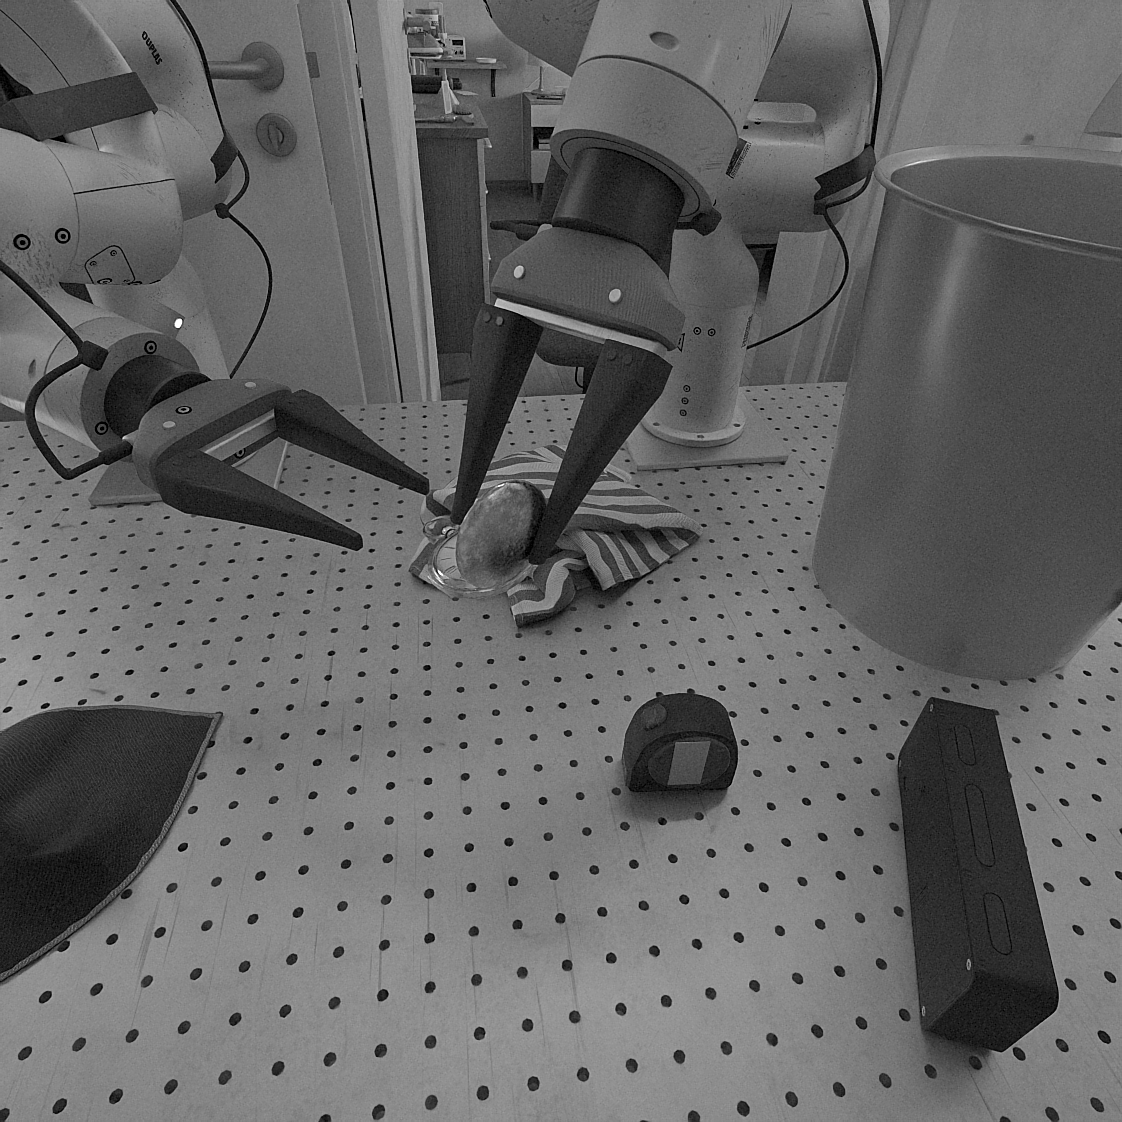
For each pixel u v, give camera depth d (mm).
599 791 480
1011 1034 348
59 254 386
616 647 583
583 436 301
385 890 425
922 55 1149
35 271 382
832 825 466
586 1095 350
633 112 270
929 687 560
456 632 591
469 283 2330
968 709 450
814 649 588
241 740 503
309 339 1166
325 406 398
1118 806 483
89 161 396
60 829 444
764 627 606
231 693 535
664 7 265
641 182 285
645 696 544
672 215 299
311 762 491
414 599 620
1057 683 567
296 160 1004
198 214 679
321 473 768
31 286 384
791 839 457
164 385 370
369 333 1284
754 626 606
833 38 592
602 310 292
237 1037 365
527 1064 359
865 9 579
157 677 545
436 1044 365
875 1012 382
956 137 1250
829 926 416
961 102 1215
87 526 685
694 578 652
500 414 338
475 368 334
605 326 306
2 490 727
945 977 360
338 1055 360
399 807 467
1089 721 538
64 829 443
